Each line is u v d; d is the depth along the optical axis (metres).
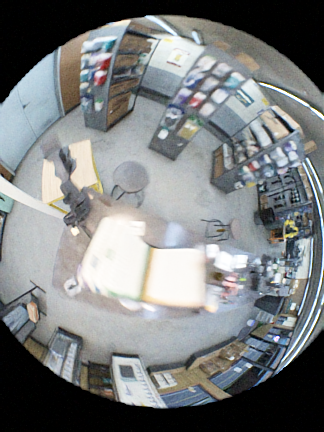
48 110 0.785
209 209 2.268
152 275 0.509
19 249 0.668
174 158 2.119
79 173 0.642
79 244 0.511
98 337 0.860
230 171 1.927
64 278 0.414
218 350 1.297
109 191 1.580
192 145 2.554
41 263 0.875
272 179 3.232
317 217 1.667
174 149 1.898
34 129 0.754
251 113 1.867
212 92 0.758
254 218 3.037
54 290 0.856
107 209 0.621
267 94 0.971
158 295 0.430
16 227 0.705
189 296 0.394
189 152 2.435
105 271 0.319
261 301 2.253
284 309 2.835
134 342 1.063
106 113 1.296
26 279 0.595
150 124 2.202
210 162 2.668
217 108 0.944
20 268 0.579
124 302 0.491
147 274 0.532
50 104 0.709
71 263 0.462
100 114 1.308
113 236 0.409
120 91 1.132
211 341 1.563
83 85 0.611
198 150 2.596
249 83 1.005
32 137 0.826
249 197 3.205
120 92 1.158
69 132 1.397
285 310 2.689
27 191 0.916
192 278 0.449
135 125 2.033
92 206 0.587
